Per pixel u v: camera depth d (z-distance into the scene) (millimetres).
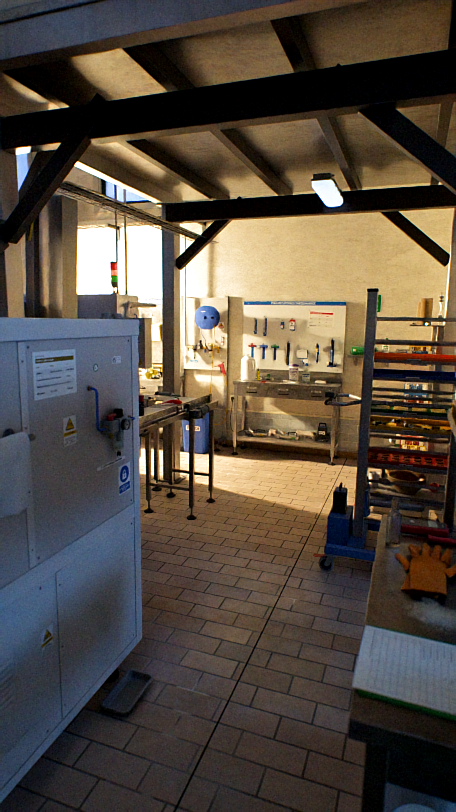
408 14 1883
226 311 6111
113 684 2209
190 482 4002
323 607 2827
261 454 6029
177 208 4514
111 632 2069
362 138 3164
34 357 1531
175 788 1724
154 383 6058
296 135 3129
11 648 1527
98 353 1844
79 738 1923
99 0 1859
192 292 6271
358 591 3000
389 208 3923
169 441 4484
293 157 3552
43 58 2024
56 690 1750
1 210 2685
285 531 3838
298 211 4161
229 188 4416
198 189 4111
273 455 5992
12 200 2744
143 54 2026
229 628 2622
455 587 1317
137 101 2361
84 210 6612
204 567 3262
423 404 3458
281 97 2141
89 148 3426
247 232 5922
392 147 3318
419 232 4103
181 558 3380
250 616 2731
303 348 5870
